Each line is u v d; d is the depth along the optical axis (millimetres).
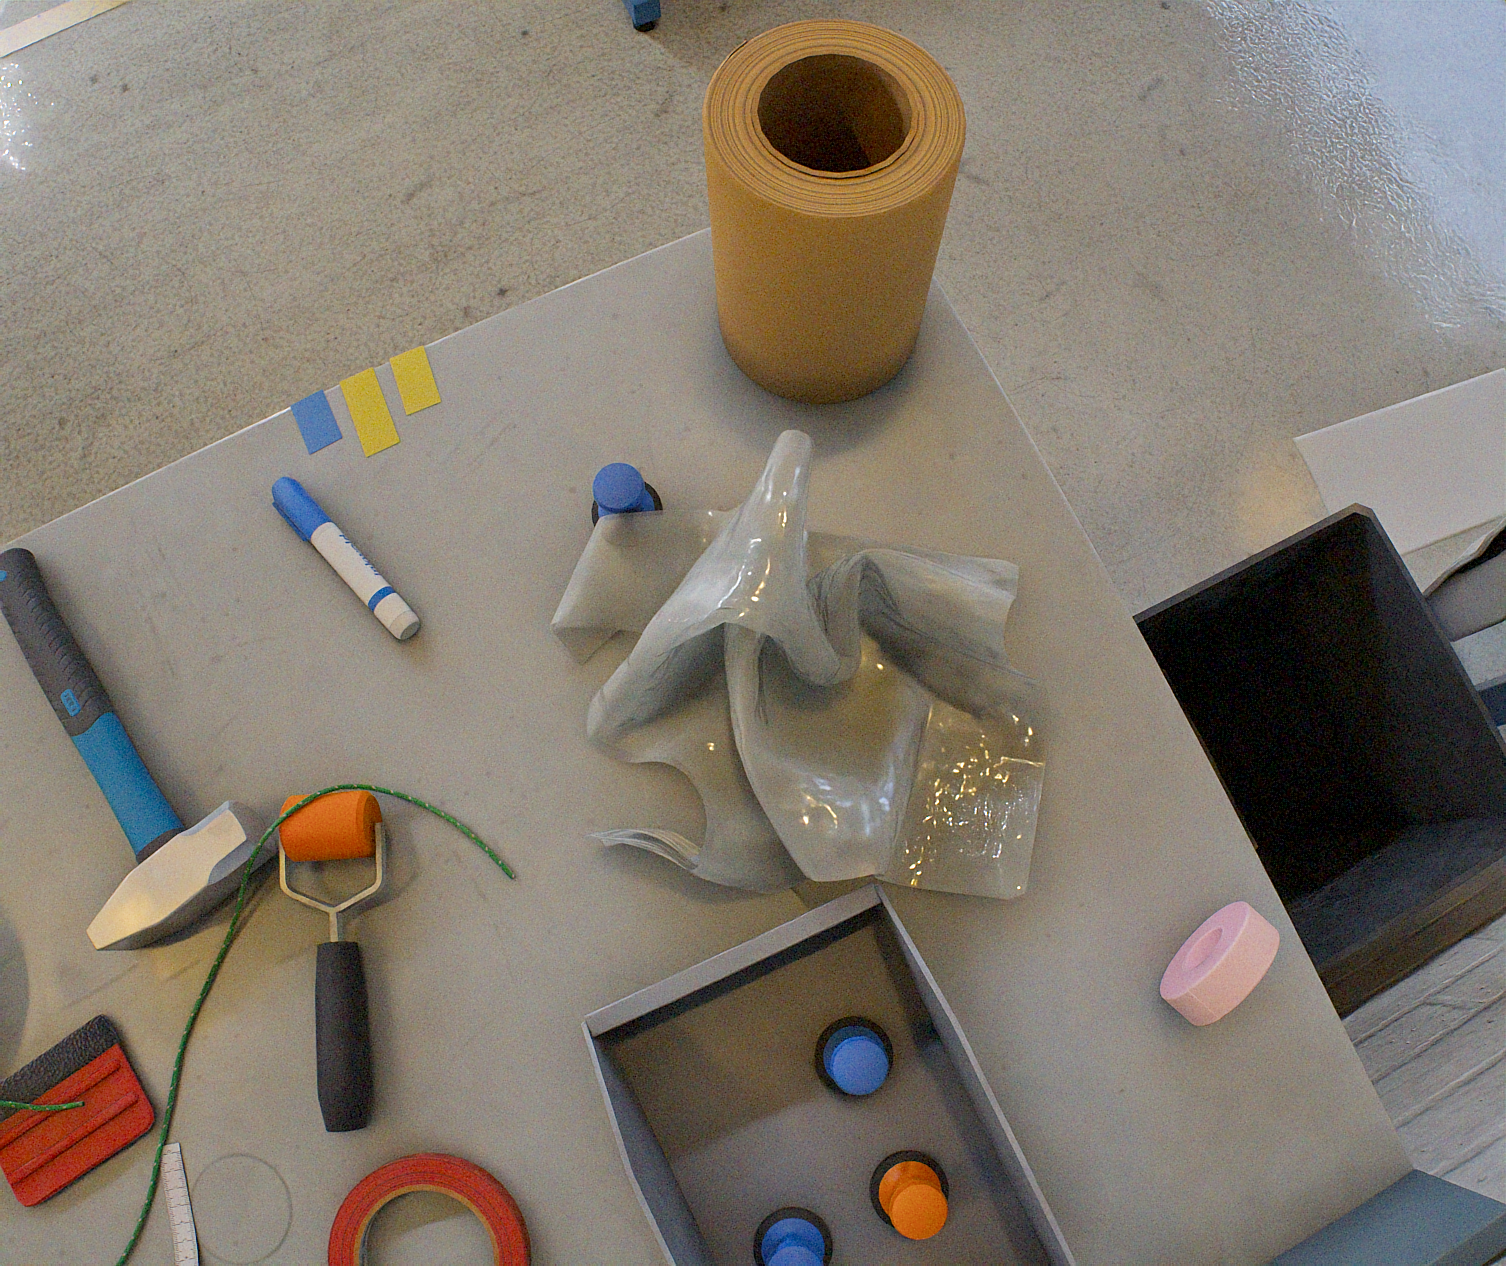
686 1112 575
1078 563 663
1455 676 982
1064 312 1720
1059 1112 581
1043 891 613
